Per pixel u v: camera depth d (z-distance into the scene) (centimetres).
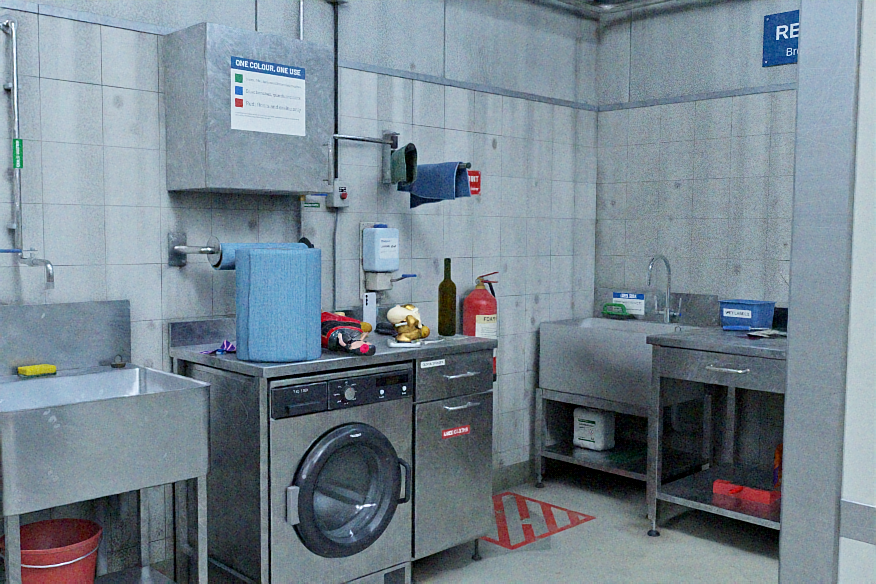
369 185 368.9
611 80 472.3
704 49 431.8
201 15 310.3
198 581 258.0
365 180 367.2
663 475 402.0
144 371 285.6
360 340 294.5
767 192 411.8
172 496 313.3
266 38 295.3
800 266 86.2
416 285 391.4
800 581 87.7
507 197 431.1
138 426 239.6
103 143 288.3
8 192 268.5
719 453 435.9
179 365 305.7
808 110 85.0
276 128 300.1
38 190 274.7
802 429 86.8
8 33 265.8
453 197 344.8
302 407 273.8
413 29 381.2
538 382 456.8
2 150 266.6
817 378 85.5
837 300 83.8
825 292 84.6
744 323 393.4
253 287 271.8
